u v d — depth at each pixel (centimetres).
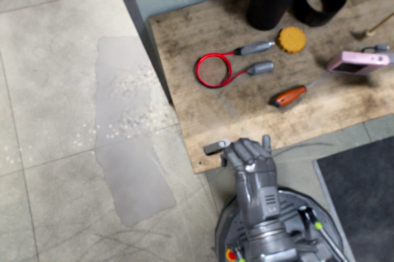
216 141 49.9
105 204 120.0
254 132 50.3
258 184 34.5
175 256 116.3
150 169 123.0
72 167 122.7
